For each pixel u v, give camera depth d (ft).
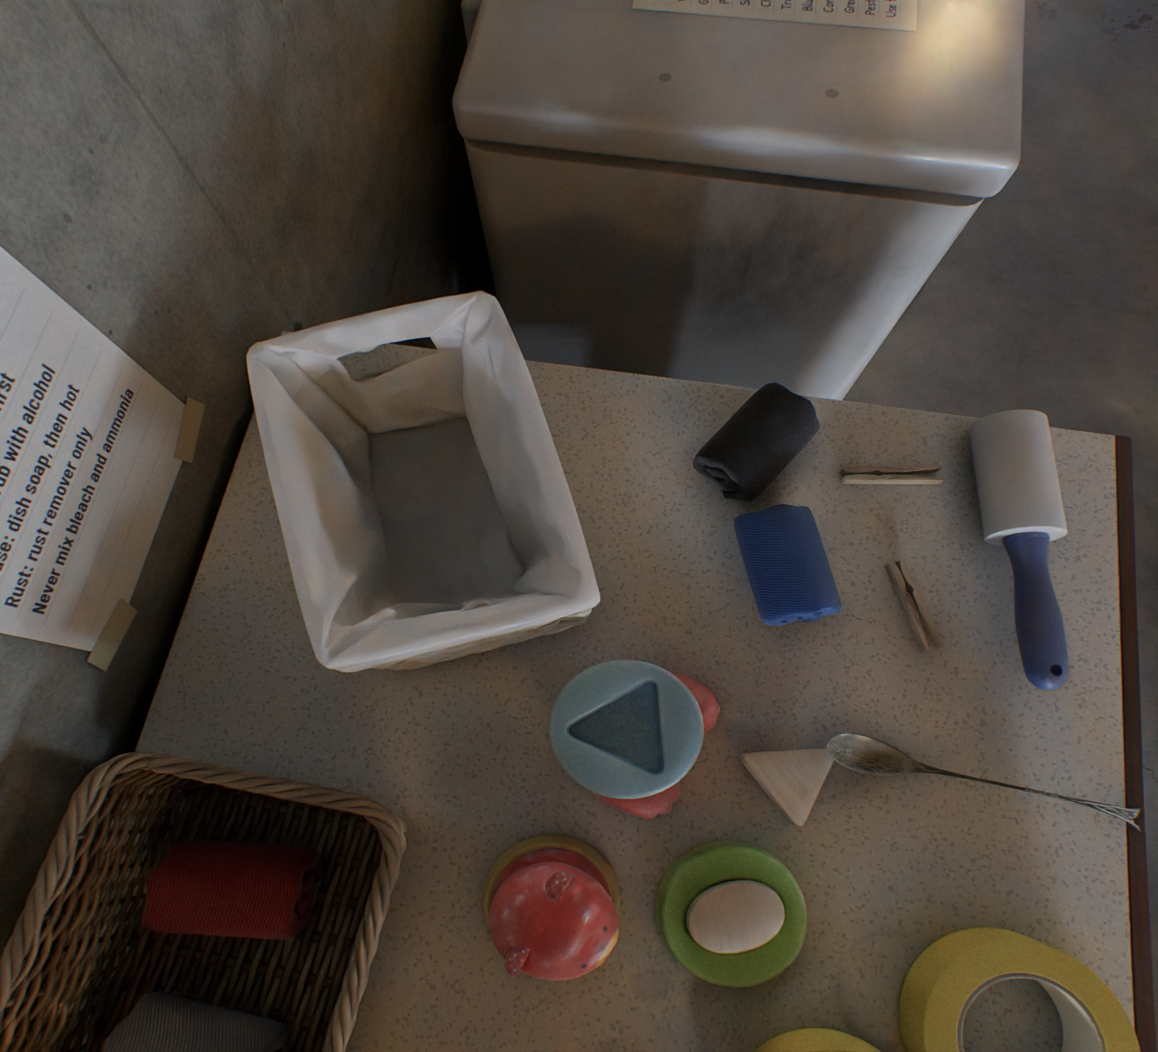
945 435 2.033
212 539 1.950
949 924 1.682
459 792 1.766
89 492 1.589
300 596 1.427
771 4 2.625
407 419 1.878
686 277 3.239
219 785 1.771
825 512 1.968
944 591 1.906
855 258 2.969
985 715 1.815
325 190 2.388
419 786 1.770
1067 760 1.784
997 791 1.764
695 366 3.949
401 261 3.156
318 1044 1.600
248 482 1.996
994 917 1.686
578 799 1.761
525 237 3.133
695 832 1.739
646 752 1.610
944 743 1.796
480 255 4.393
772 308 3.365
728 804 1.757
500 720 1.814
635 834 1.738
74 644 1.625
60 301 1.425
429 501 1.915
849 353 3.622
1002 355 5.370
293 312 2.326
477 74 2.538
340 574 1.488
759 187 2.682
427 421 1.917
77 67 1.382
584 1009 1.634
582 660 1.856
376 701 1.828
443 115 3.345
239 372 2.086
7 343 1.327
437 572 1.878
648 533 1.952
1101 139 5.939
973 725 1.808
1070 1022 1.590
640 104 2.499
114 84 1.472
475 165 2.795
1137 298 5.509
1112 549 1.938
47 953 1.445
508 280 3.444
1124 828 1.740
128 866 1.603
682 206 2.829
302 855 1.587
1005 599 1.899
